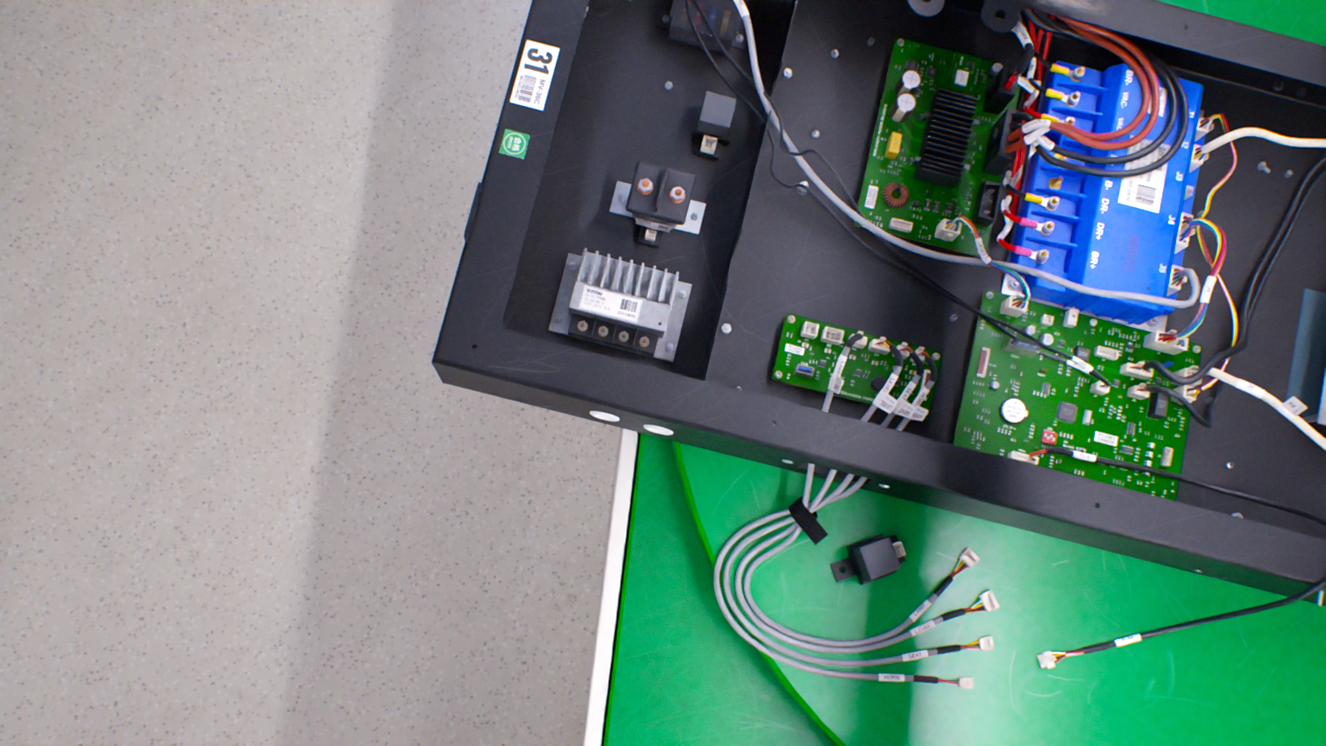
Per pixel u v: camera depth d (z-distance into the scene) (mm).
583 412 1074
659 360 1121
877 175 1149
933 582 1111
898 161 1153
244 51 2008
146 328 1932
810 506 1080
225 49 2006
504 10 2050
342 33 2024
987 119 1165
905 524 1117
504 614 1907
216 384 1927
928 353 1128
